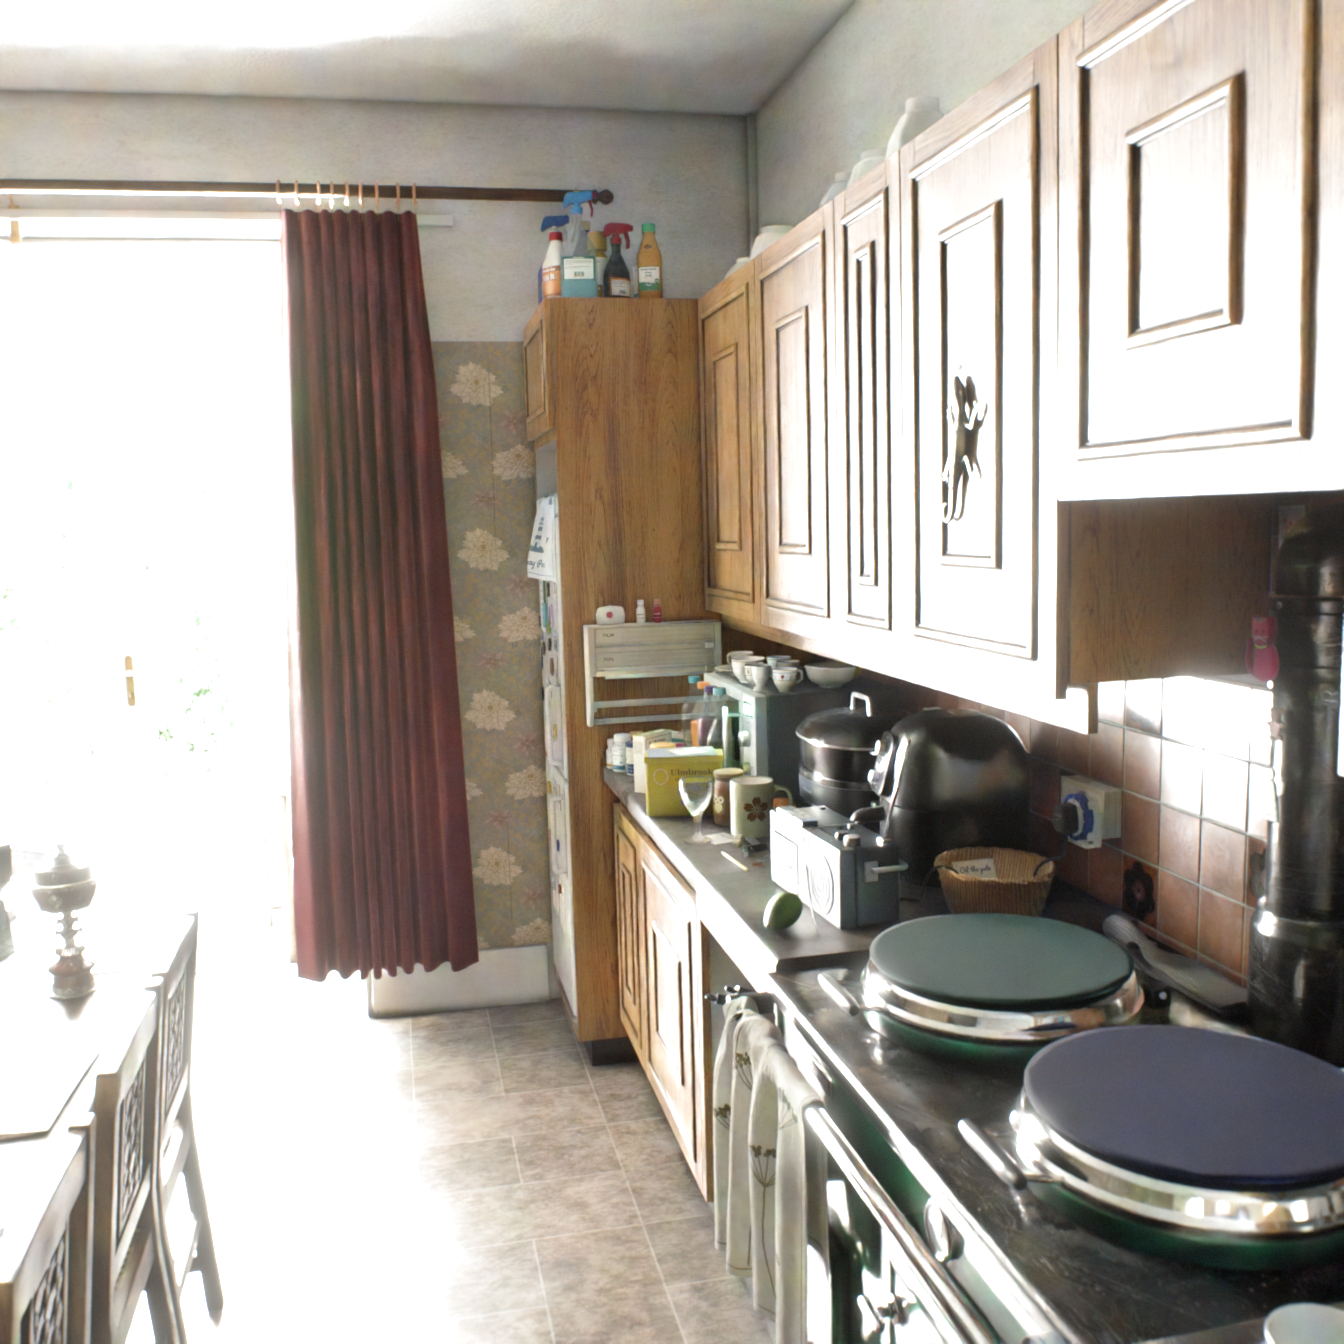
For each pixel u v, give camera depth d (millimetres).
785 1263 1681
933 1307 1360
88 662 5221
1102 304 1565
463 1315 2573
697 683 3281
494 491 4084
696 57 3588
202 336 5097
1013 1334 1252
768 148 3996
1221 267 1335
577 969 3723
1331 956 1563
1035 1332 1205
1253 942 1664
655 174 4084
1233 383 1328
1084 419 1617
